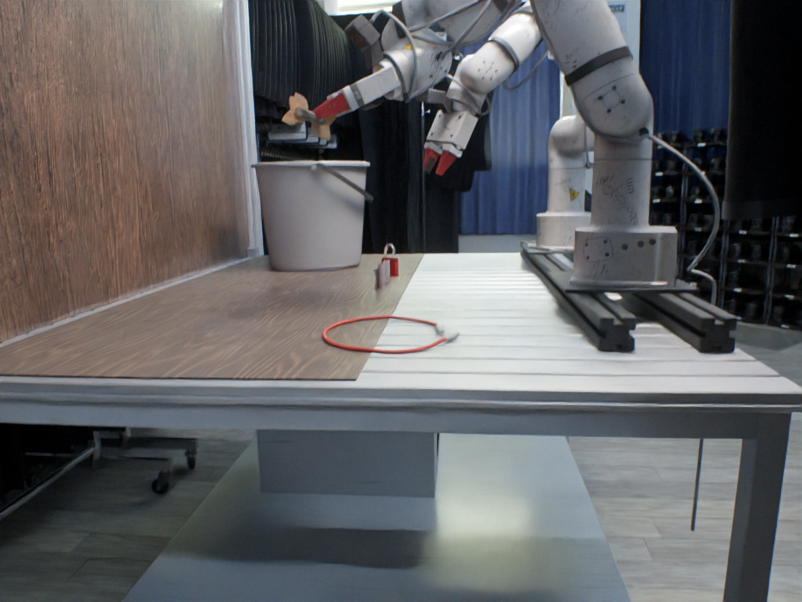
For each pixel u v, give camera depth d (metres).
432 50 0.945
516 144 5.038
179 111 1.315
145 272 1.176
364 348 0.699
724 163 3.930
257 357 0.688
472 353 0.695
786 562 1.425
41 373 0.644
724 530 1.570
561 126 1.280
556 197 1.326
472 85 1.194
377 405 0.586
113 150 1.064
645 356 0.670
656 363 0.643
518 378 0.602
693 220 4.082
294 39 2.837
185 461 2.056
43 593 1.372
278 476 1.358
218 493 1.371
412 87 0.943
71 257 0.949
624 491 1.794
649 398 0.561
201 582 1.057
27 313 0.849
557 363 0.650
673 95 4.439
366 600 1.005
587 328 0.754
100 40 1.016
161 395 0.612
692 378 0.592
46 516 1.708
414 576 1.065
